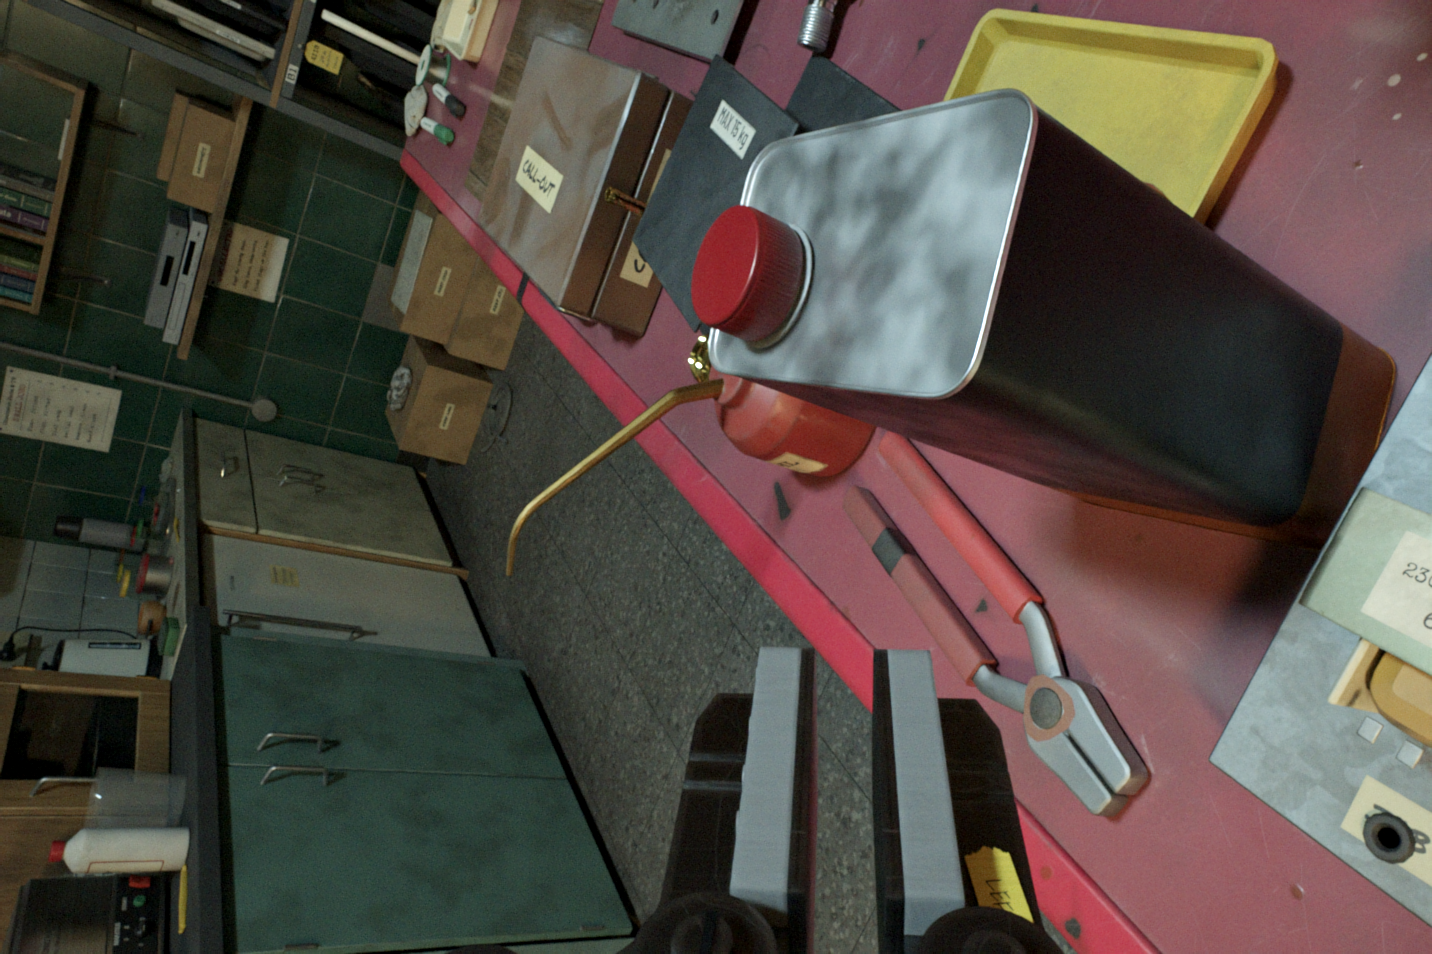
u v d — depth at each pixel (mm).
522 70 1076
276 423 3465
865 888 1568
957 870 84
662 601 2223
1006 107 213
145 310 3136
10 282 2802
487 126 1143
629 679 2277
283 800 1891
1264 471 278
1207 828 335
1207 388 255
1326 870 304
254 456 3240
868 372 234
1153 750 355
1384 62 335
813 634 517
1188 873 337
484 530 3188
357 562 2981
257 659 2227
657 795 2095
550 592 2705
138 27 2837
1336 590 236
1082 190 216
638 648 2270
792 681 108
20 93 2783
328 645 2425
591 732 2376
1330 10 354
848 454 507
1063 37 441
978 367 207
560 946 1899
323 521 3055
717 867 91
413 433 3312
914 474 461
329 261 3322
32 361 3058
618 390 752
